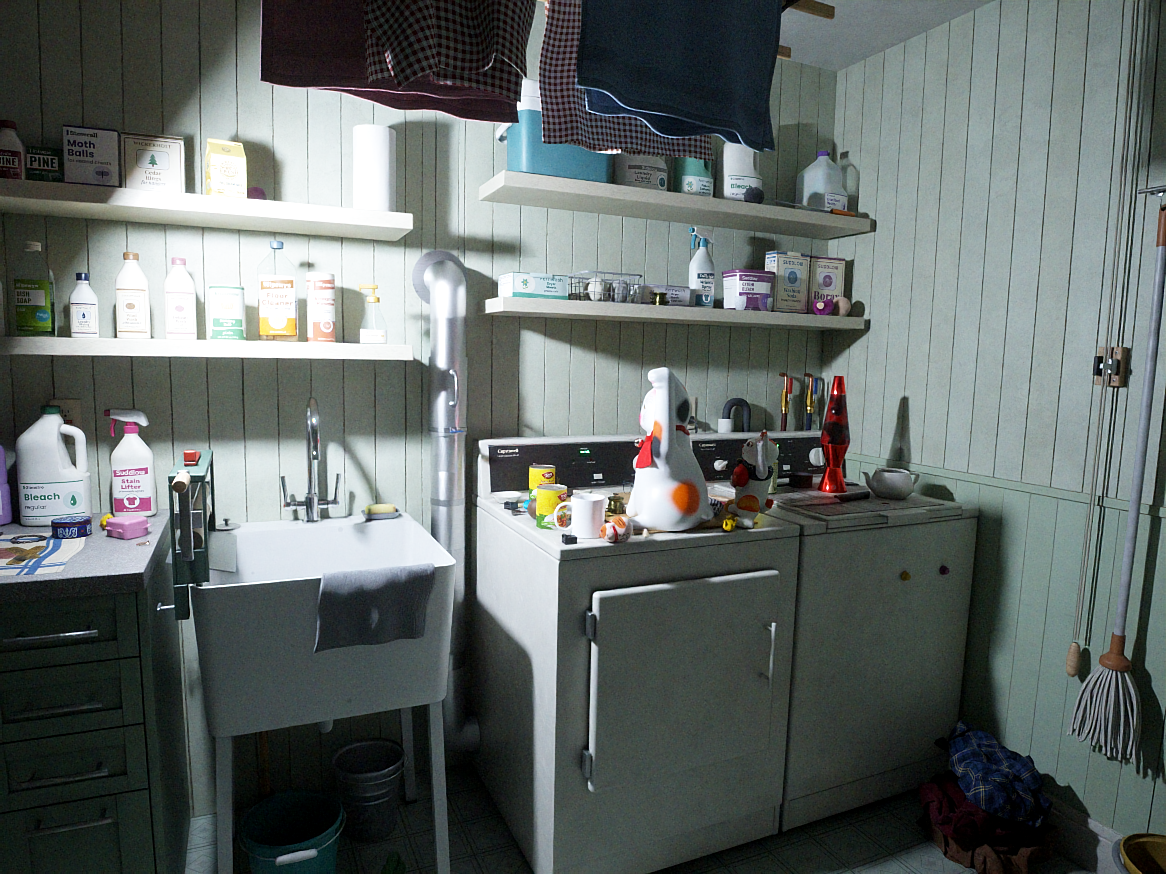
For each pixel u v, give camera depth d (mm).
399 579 1629
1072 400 1964
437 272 2077
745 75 1217
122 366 1881
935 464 2376
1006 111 2105
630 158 2261
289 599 1548
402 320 2164
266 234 1986
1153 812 1790
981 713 2238
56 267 1795
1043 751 2056
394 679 1676
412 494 2237
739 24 1189
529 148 2028
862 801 2163
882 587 2077
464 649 2230
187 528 1412
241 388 2005
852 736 2099
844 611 2026
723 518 1963
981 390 2216
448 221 2185
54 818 1423
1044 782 2054
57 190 1584
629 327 2475
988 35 2145
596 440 2343
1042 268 2027
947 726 2272
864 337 2637
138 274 1735
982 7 2158
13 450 1802
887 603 2093
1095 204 1889
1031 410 2072
